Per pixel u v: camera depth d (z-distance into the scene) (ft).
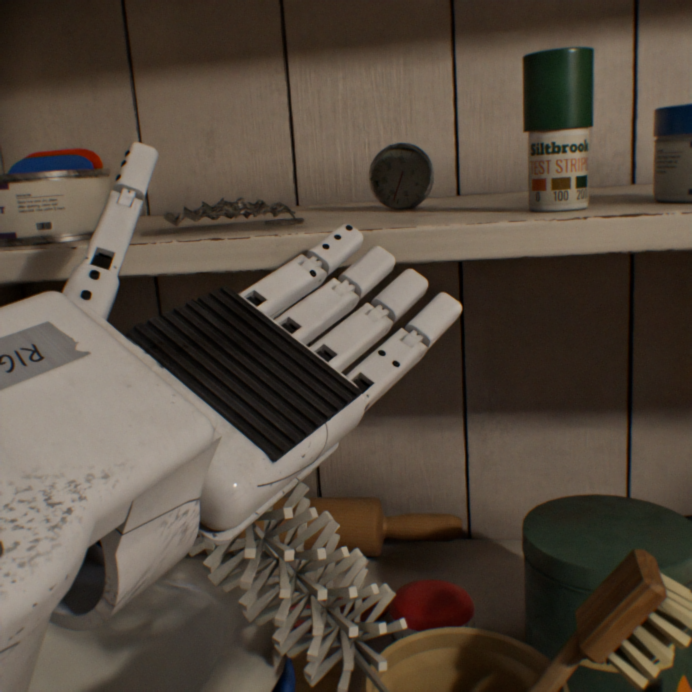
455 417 2.466
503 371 2.404
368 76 2.277
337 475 2.587
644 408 2.350
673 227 1.244
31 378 0.618
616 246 1.266
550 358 2.368
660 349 2.302
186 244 1.401
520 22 2.169
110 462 0.585
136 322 2.594
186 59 2.363
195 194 2.455
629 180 2.211
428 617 1.786
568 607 1.676
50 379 0.624
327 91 2.308
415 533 2.416
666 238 1.249
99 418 0.613
